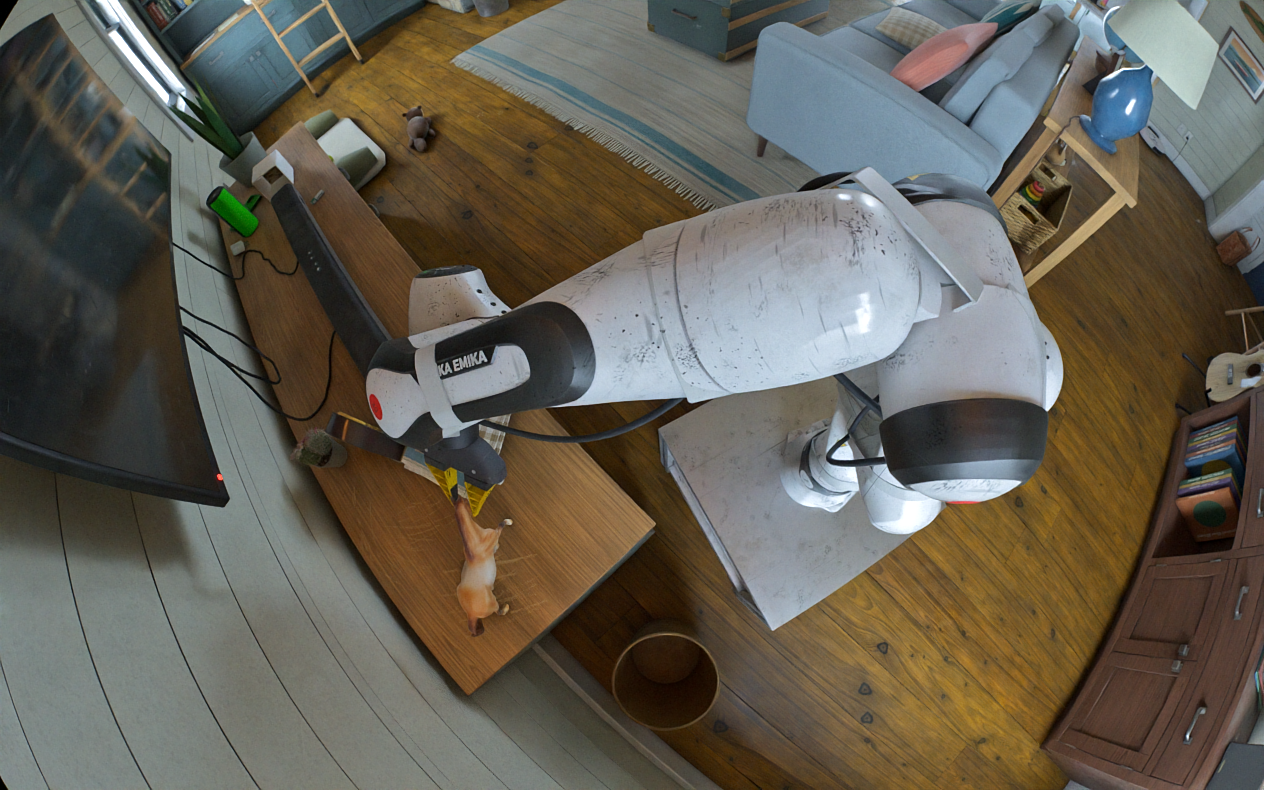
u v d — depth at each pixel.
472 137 1.785
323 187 0.997
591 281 0.242
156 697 0.183
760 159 1.644
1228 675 0.329
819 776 1.005
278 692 0.338
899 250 0.174
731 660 1.139
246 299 0.901
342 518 0.725
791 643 1.143
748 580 0.795
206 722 0.219
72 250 0.226
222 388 0.646
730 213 0.211
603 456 1.329
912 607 1.145
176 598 0.290
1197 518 0.910
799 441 0.794
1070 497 1.193
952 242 0.203
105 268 0.296
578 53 1.950
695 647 1.148
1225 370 0.986
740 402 0.897
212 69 1.488
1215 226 1.514
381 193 1.721
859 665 1.107
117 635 0.182
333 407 0.792
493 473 0.518
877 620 1.144
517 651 0.652
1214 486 0.814
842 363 0.204
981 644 1.083
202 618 0.310
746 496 0.842
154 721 0.162
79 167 0.247
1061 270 1.472
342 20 1.997
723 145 1.674
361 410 0.787
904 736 1.019
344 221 0.944
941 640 1.104
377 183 1.746
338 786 0.298
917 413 0.204
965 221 0.205
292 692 0.357
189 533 0.372
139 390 0.300
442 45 2.130
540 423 0.764
